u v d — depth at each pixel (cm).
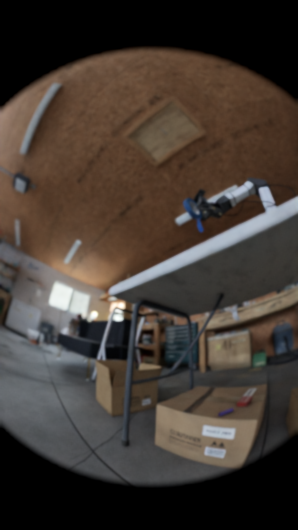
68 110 58.4
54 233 249.4
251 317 140.3
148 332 328.9
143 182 169.0
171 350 214.0
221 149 113.4
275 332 119.0
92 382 89.1
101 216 221.0
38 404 23.5
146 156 133.7
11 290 243.2
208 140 106.7
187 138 109.3
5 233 223.9
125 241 277.5
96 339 185.7
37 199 168.7
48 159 113.3
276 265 33.5
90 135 100.5
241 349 135.3
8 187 123.0
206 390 40.5
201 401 30.0
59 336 156.7
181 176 158.0
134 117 86.8
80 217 219.5
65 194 173.7
